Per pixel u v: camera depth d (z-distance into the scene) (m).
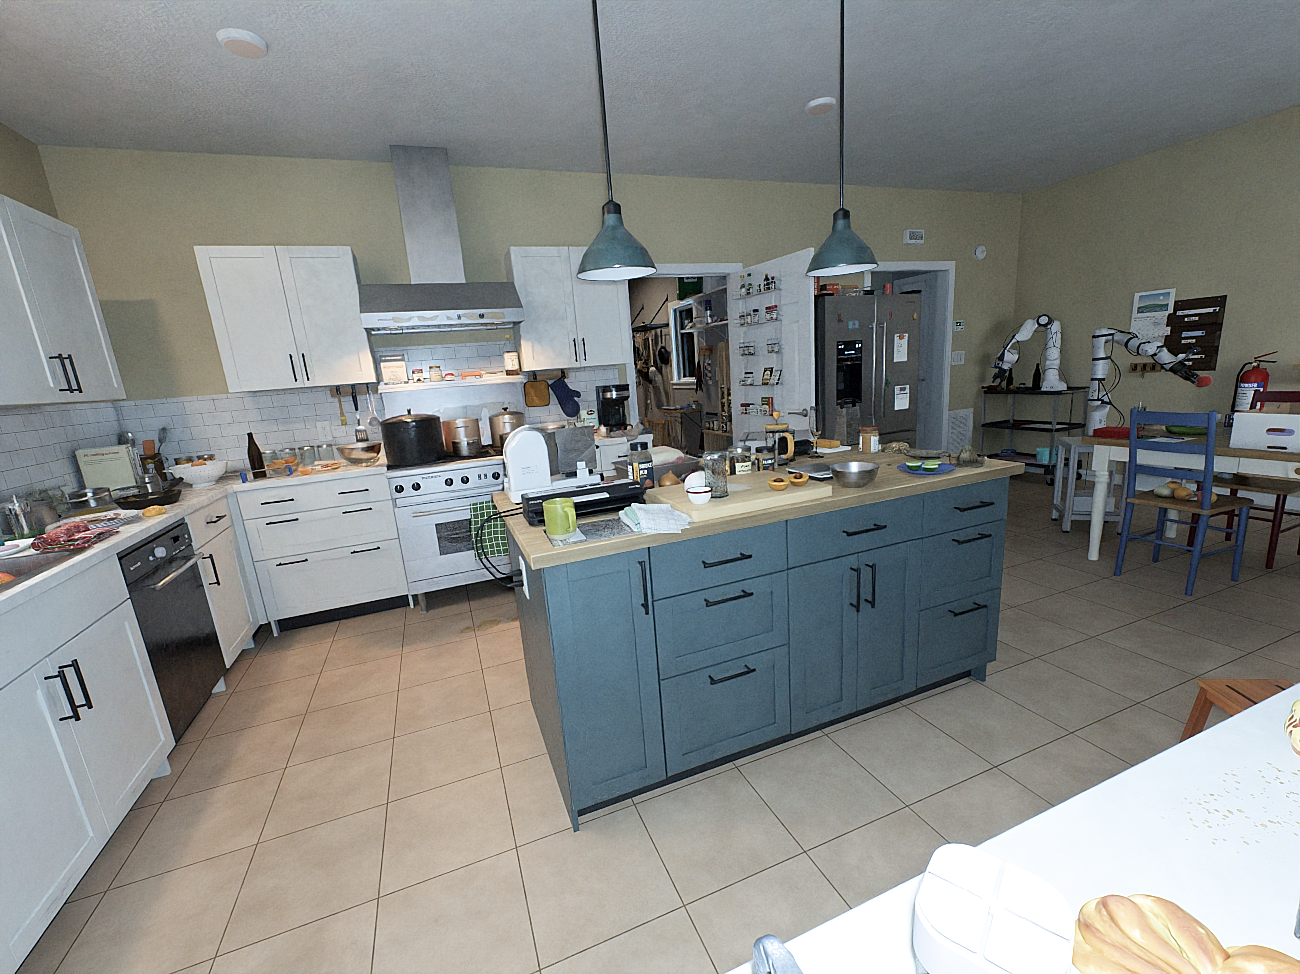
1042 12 2.414
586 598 1.507
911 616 1.973
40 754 1.453
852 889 1.425
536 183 3.797
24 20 1.977
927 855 1.504
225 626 2.693
